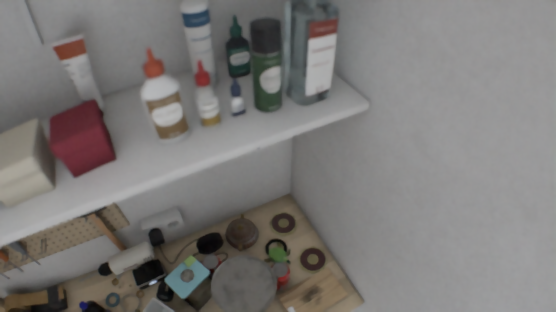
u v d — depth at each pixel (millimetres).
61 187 426
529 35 260
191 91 598
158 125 457
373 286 834
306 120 534
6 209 389
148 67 392
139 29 546
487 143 366
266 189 1140
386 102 535
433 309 593
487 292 432
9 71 449
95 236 847
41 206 398
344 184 794
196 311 898
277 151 1020
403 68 465
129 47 560
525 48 271
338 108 559
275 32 436
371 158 642
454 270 500
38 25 432
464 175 422
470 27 327
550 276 310
